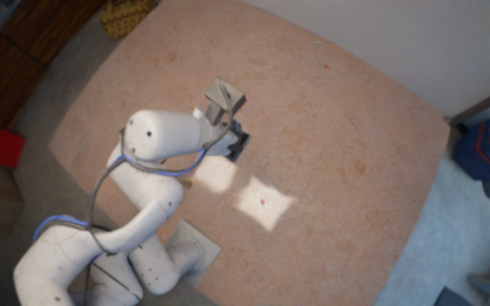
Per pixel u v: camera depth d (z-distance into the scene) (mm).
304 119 906
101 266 416
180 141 333
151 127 288
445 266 1345
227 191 856
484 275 1273
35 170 1675
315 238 802
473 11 425
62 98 1827
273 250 800
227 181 864
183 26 1046
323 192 839
